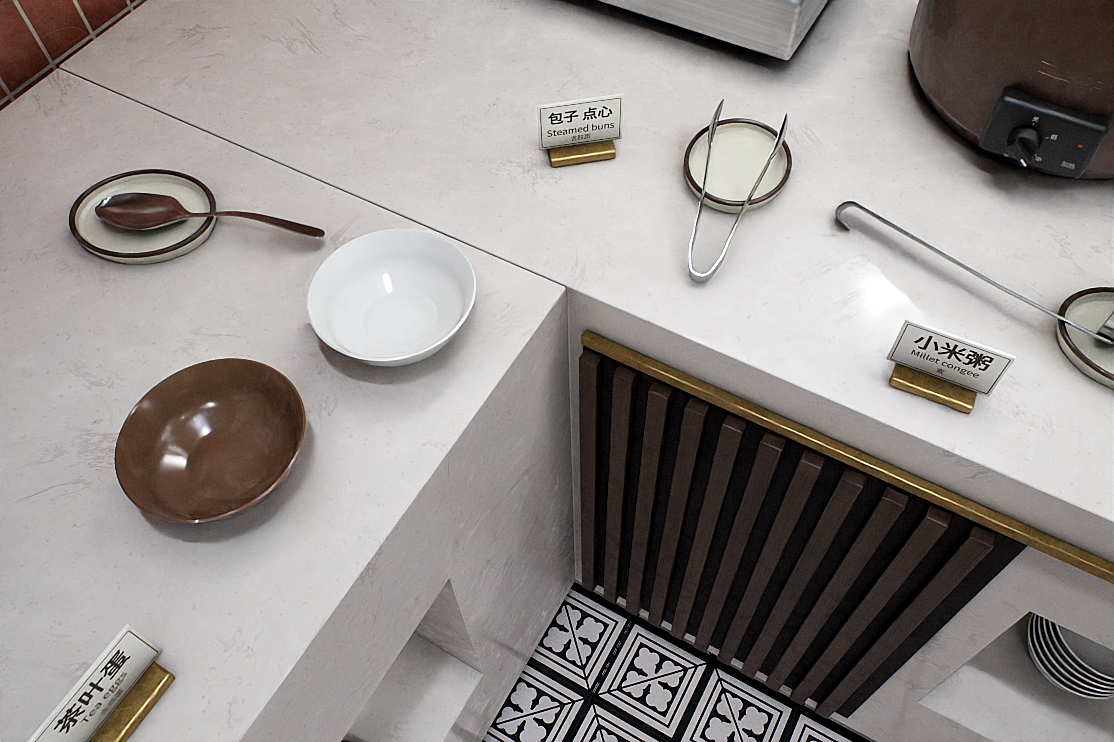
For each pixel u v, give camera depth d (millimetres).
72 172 969
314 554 719
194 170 967
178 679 666
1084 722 1163
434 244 833
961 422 774
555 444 1061
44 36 1072
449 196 937
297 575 709
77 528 736
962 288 855
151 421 742
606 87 1029
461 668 1218
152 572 713
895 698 1209
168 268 890
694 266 877
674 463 1014
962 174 940
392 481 753
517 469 967
